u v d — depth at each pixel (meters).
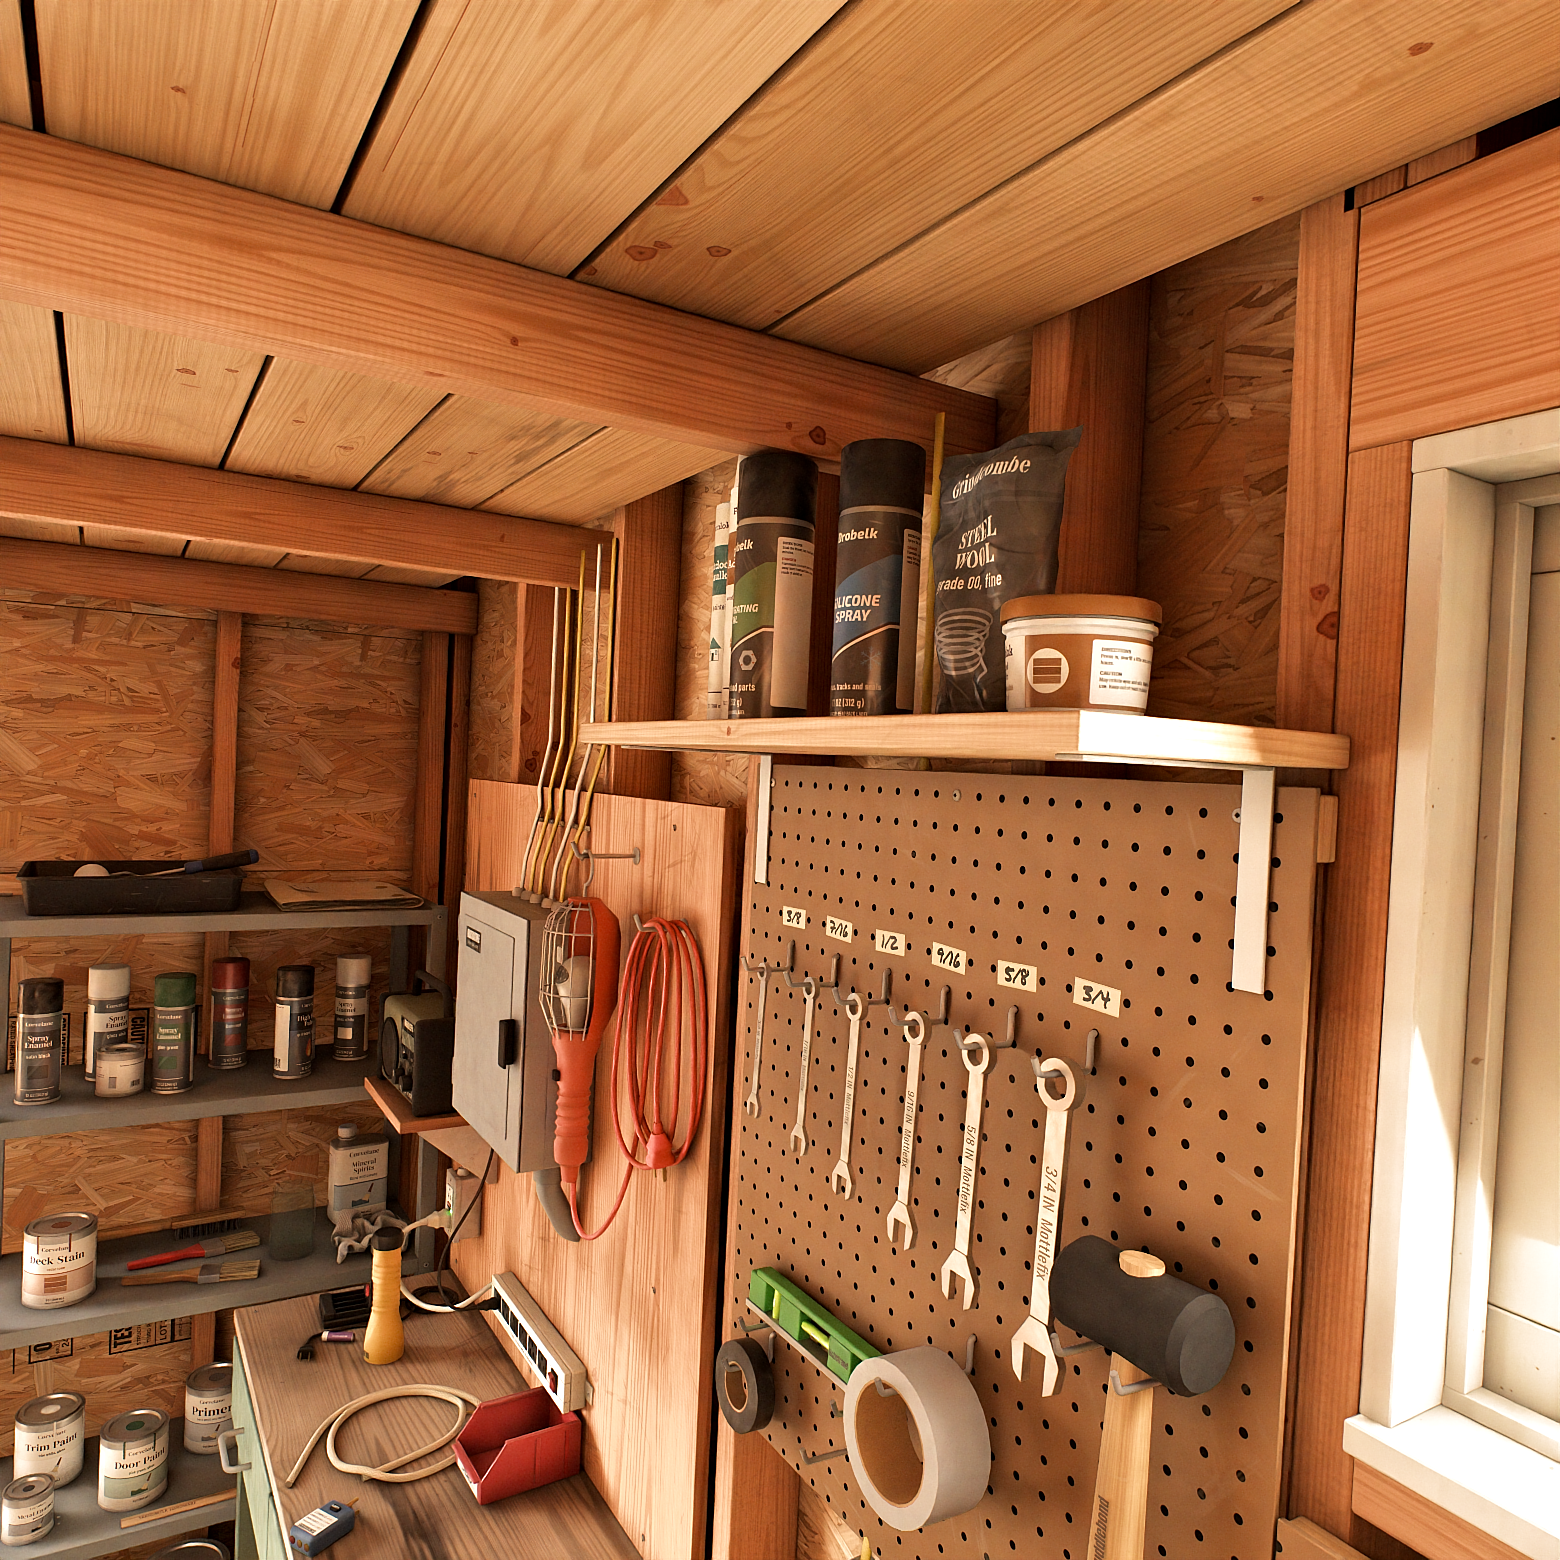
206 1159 2.203
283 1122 2.358
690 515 1.543
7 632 2.074
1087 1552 0.736
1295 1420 0.639
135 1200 2.220
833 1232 0.998
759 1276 1.060
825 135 0.603
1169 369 0.849
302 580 2.218
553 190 0.676
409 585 2.327
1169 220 0.677
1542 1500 0.537
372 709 2.420
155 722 2.206
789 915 1.077
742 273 0.778
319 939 2.381
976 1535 0.828
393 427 1.191
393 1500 1.414
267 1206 2.348
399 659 2.445
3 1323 1.790
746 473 0.895
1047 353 0.837
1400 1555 0.637
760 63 0.544
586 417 0.834
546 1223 1.636
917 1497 0.765
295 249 0.704
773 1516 1.216
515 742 1.883
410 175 0.665
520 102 0.585
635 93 0.573
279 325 0.701
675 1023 1.248
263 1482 1.496
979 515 0.750
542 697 1.886
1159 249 0.714
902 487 0.829
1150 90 0.550
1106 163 0.617
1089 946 0.752
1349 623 0.627
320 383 1.057
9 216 0.626
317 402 1.116
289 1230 2.189
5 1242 2.109
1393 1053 0.598
